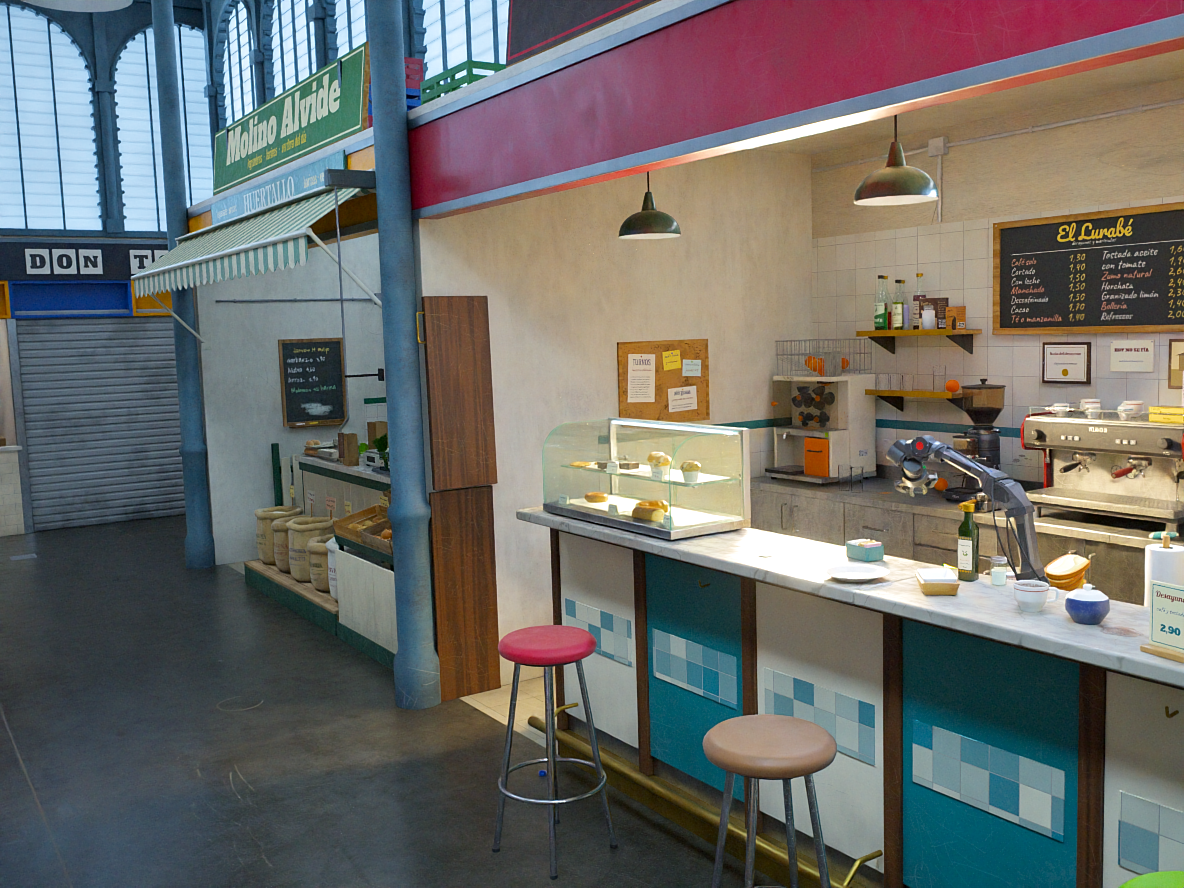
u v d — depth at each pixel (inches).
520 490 221.53
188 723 206.31
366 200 223.17
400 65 200.40
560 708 176.51
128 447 440.87
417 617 209.23
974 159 222.10
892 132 232.18
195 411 342.63
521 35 171.56
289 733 199.39
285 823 162.46
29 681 235.33
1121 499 183.75
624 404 233.70
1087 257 202.36
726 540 146.68
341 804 168.43
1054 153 207.40
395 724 202.24
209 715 210.34
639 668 162.97
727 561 134.30
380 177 201.51
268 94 597.69
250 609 291.84
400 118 200.83
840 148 251.50
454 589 213.55
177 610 293.32
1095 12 92.02
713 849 150.14
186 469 343.48
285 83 581.35
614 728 170.87
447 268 209.27
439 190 195.58
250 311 351.13
